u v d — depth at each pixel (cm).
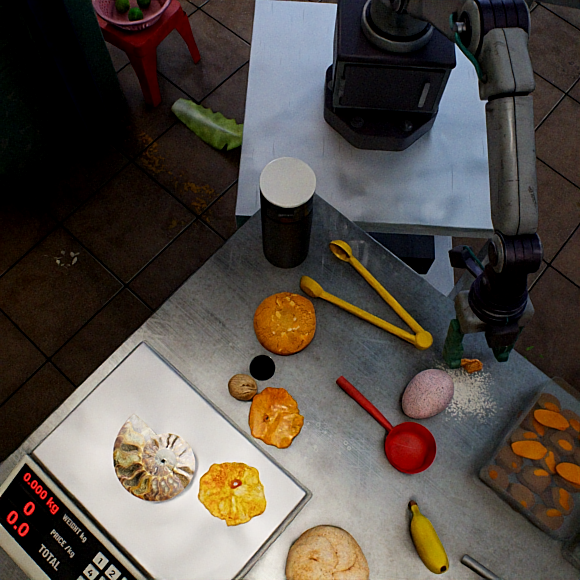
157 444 74.4
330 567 74.0
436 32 105.3
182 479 73.0
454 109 125.6
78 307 178.4
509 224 64.2
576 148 204.0
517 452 80.4
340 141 121.8
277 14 133.7
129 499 73.4
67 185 193.2
